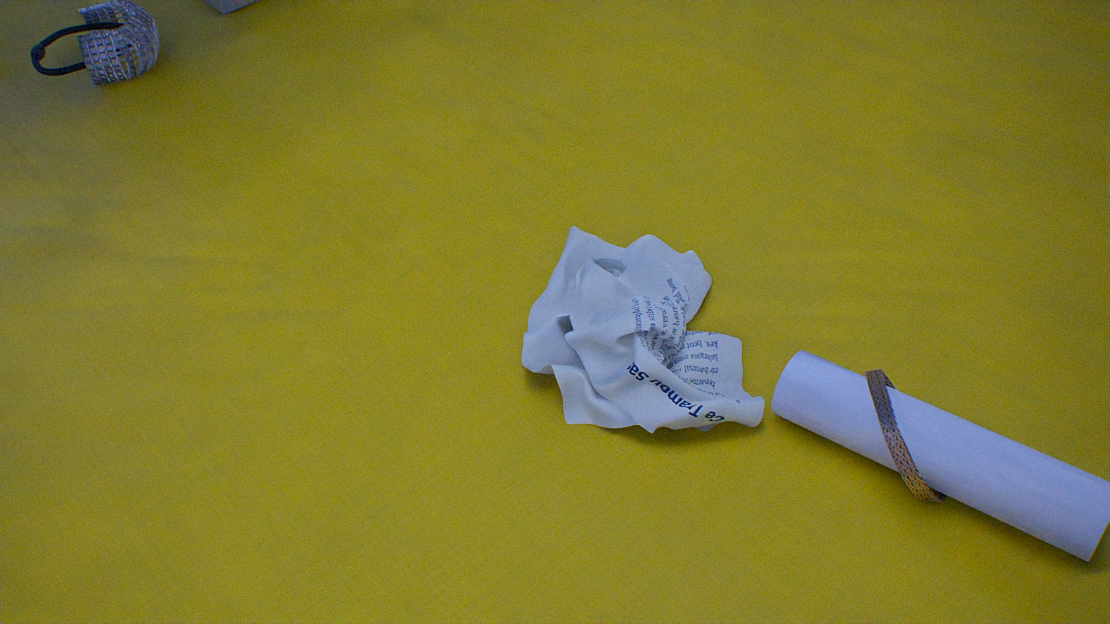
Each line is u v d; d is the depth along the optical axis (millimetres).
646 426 386
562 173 527
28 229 532
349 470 400
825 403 375
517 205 511
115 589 371
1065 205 476
